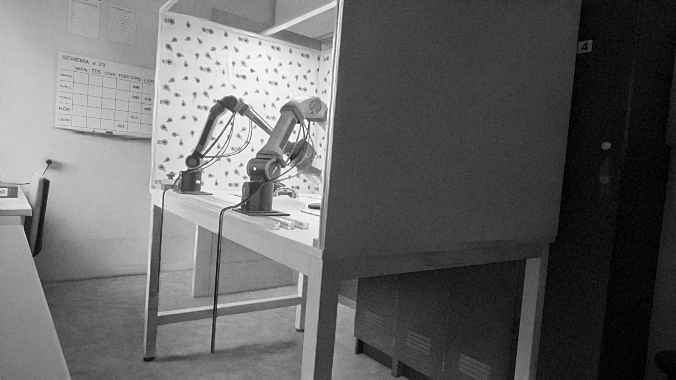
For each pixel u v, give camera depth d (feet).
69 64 10.343
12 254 1.482
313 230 3.723
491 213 3.939
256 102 7.802
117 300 9.601
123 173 11.330
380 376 7.005
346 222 2.954
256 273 11.085
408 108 3.206
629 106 4.516
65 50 10.301
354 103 2.906
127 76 11.150
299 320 8.546
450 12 3.384
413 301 6.673
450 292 6.158
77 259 10.844
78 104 10.530
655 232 5.422
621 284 4.824
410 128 3.236
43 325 0.918
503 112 3.913
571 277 4.868
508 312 5.446
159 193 6.340
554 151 4.503
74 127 10.521
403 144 3.208
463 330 5.954
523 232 4.286
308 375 3.020
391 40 3.050
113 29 10.886
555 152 4.517
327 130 2.876
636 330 5.296
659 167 5.293
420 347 6.537
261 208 4.008
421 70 3.252
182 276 11.923
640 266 5.176
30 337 0.856
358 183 2.986
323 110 4.614
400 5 3.072
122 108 11.143
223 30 7.333
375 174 3.071
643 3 4.493
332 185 2.857
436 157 3.435
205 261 10.201
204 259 10.181
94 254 11.073
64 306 8.990
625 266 4.853
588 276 4.729
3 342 0.826
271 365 7.090
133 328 8.143
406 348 6.756
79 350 7.088
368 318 7.453
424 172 3.368
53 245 10.498
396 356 6.916
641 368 5.558
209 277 10.304
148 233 11.856
